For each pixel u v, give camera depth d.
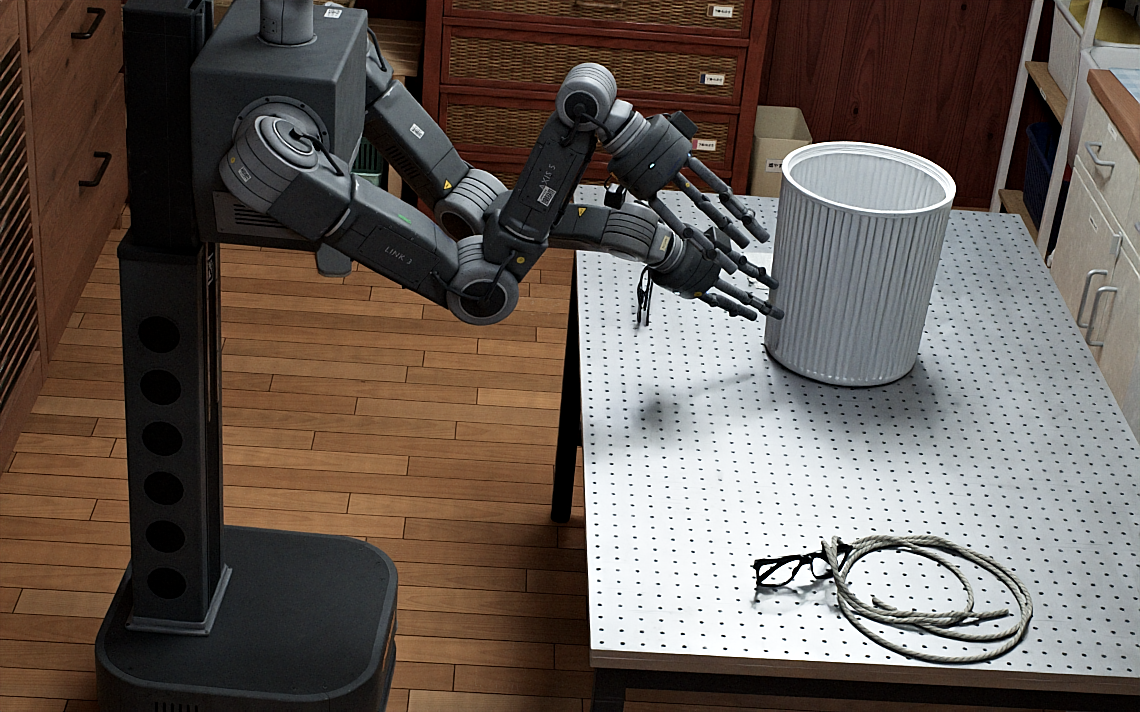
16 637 3.329
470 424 4.077
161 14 2.495
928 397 2.892
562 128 2.408
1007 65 5.106
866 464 2.707
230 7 2.657
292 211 2.408
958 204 5.301
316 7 2.685
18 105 3.572
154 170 2.605
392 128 2.816
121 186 4.603
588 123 2.390
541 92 4.631
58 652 3.303
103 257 4.605
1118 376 3.587
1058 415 2.877
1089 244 3.812
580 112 2.372
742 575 2.445
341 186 2.424
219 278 2.833
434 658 3.376
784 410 2.821
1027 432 2.825
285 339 4.330
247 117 2.451
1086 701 2.360
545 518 3.790
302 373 4.204
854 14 5.027
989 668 2.319
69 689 3.221
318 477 3.849
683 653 2.294
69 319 4.123
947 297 3.195
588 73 2.390
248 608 3.036
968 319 3.130
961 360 3.004
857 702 3.369
